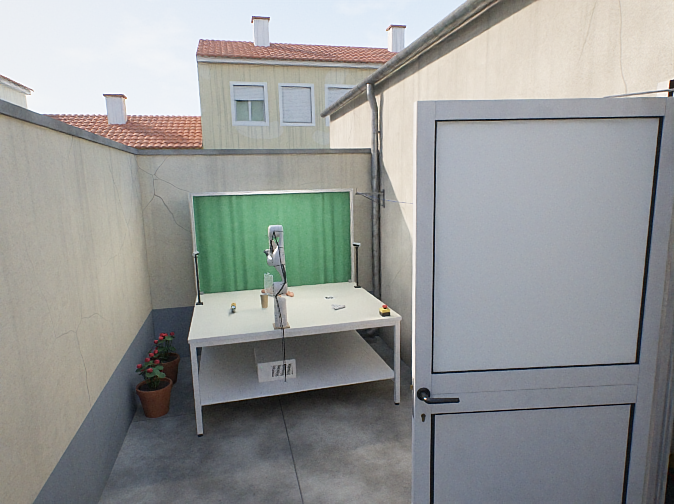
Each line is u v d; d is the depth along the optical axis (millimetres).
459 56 3050
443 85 3297
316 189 4418
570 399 1729
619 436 1778
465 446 1742
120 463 2935
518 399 1715
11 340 1715
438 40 3329
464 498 1781
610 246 1648
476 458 1754
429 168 1541
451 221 1593
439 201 1578
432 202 1562
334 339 4466
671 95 1621
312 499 2558
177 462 2929
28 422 1809
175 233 4482
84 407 2449
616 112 1550
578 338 1703
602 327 1702
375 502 2523
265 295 3732
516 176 1580
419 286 1611
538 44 2287
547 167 1582
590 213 1621
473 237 1608
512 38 2486
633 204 1626
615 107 1547
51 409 2030
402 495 2574
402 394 3775
